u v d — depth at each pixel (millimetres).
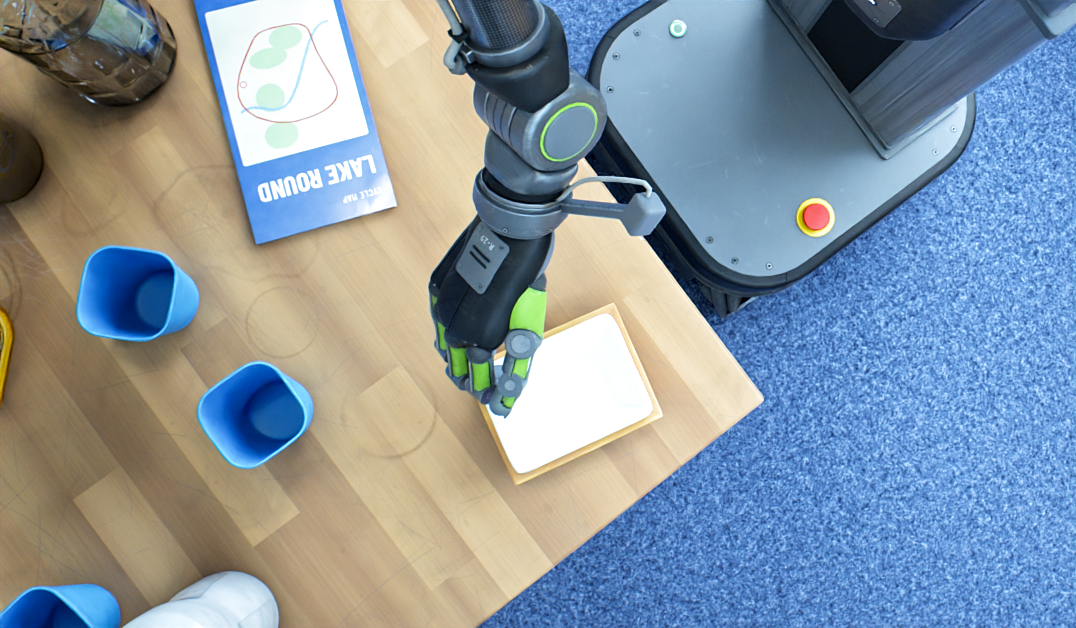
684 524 1754
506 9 749
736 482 1780
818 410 1822
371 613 977
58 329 957
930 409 1859
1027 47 1146
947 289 1894
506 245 869
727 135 1605
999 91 1962
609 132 1573
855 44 1503
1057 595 1858
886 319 1865
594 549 1722
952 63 1304
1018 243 1930
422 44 1055
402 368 1011
